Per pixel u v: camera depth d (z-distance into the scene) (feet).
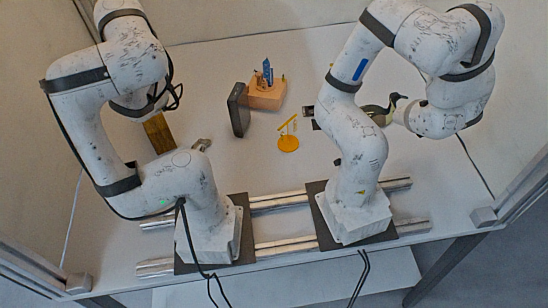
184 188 1.955
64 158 3.002
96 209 2.991
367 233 2.545
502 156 2.726
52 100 1.645
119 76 1.675
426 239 2.725
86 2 3.592
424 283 4.113
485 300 4.957
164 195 1.920
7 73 2.429
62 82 1.588
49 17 3.096
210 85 3.836
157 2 3.852
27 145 2.538
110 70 1.651
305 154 3.233
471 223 2.762
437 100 2.137
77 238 2.840
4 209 2.226
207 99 3.711
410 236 2.724
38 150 2.659
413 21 1.709
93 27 3.826
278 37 4.287
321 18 4.308
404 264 4.563
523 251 5.342
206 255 2.403
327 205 2.555
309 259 2.678
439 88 2.078
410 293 4.598
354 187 2.267
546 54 2.182
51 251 2.634
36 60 2.809
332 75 2.106
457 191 2.936
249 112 3.389
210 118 3.549
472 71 1.901
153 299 4.446
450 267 3.577
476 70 1.898
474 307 4.910
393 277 4.473
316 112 2.237
